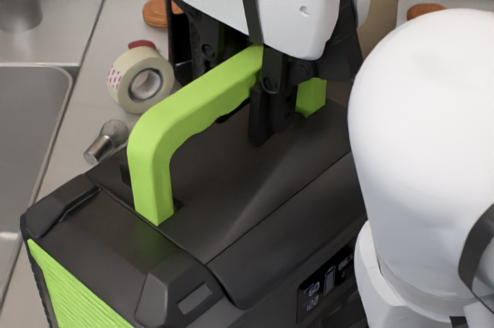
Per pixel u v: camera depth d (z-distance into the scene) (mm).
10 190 916
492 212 242
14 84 818
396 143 257
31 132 858
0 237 961
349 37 406
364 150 265
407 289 351
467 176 249
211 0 422
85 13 868
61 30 846
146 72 721
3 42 834
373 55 275
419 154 254
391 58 269
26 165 889
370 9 745
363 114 266
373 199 283
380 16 757
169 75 738
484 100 255
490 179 247
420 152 254
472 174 248
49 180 686
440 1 873
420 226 269
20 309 589
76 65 804
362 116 266
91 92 770
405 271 329
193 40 708
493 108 253
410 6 866
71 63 804
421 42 268
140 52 718
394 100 262
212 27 446
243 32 422
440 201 253
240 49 465
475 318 339
